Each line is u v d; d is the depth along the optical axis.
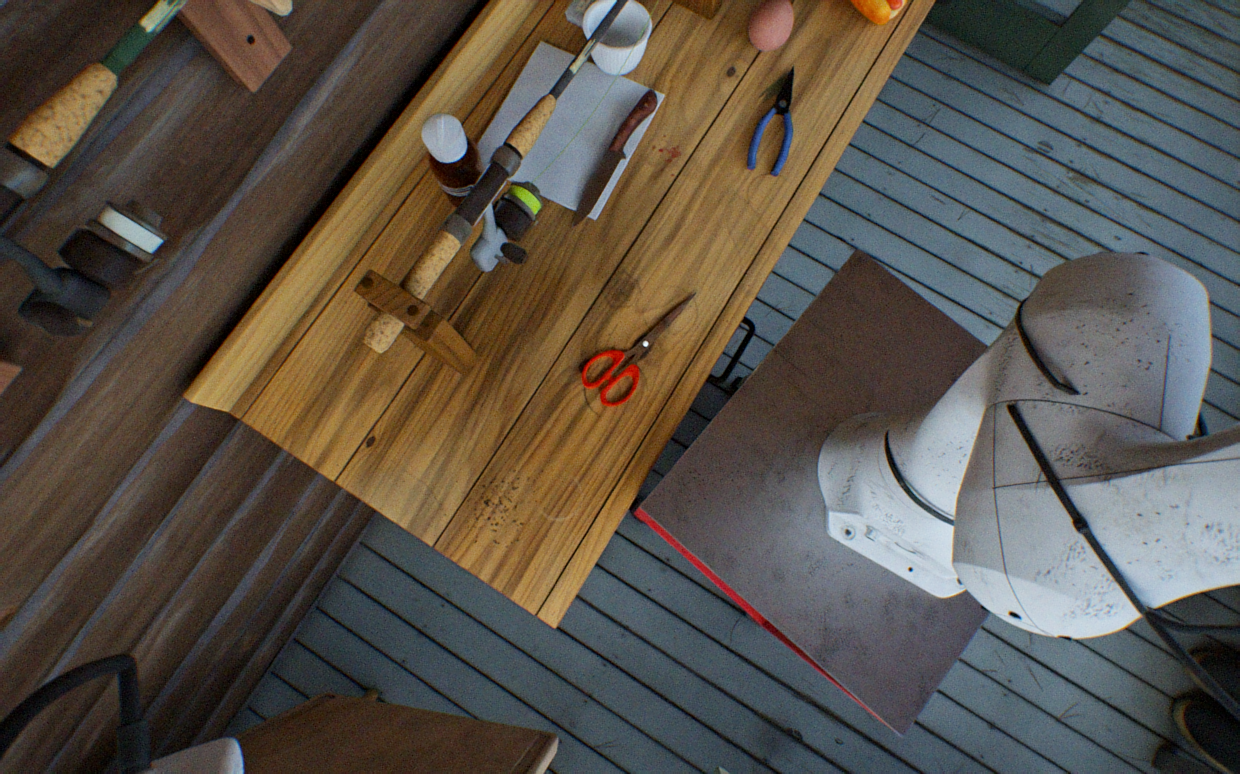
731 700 1.457
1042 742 1.436
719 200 0.851
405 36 0.764
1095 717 1.447
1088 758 1.429
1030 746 1.434
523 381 0.798
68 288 0.473
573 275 0.828
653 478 1.565
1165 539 0.323
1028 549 0.360
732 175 0.859
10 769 0.835
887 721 0.681
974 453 0.418
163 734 1.166
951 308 1.657
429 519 0.762
